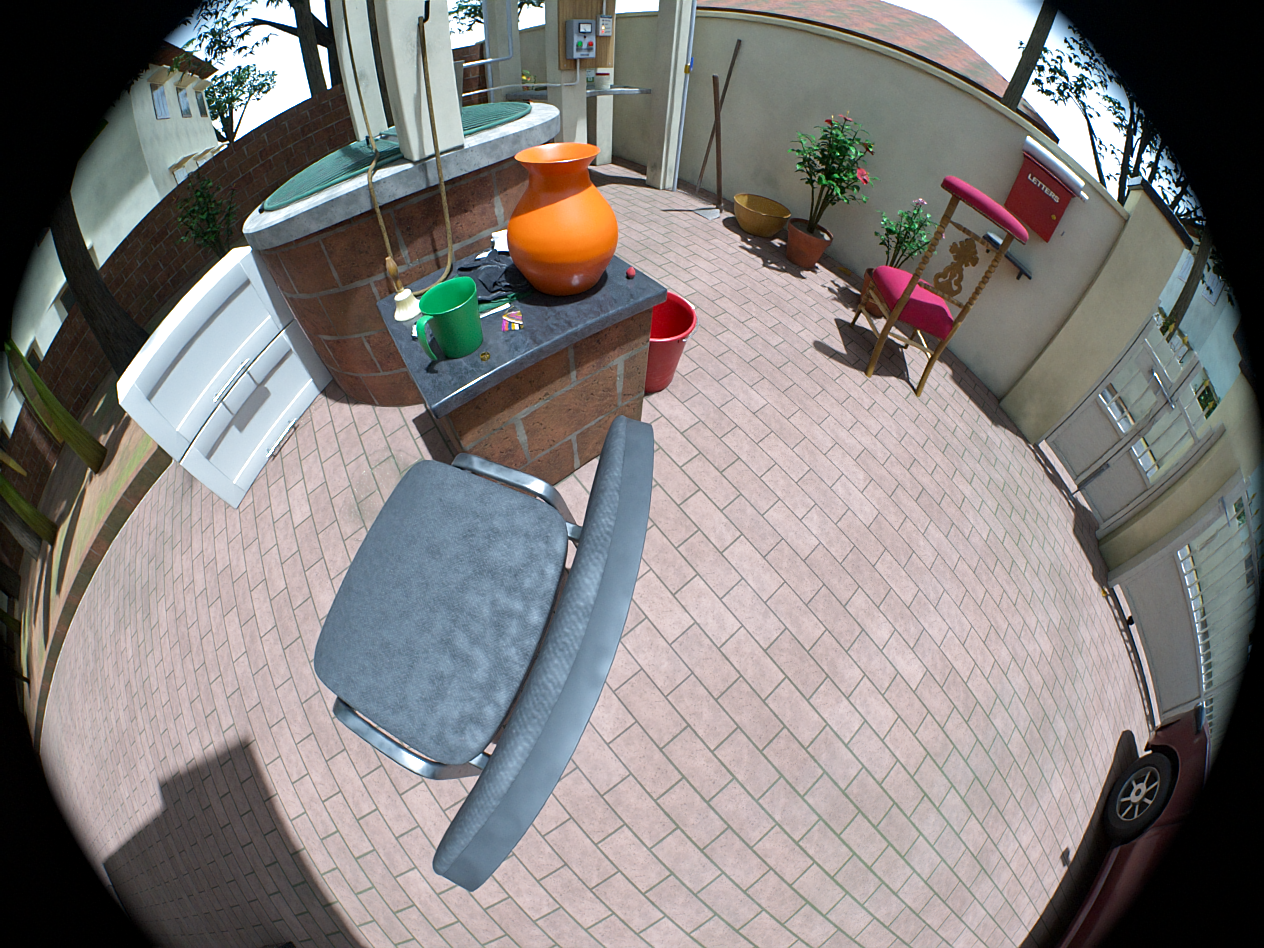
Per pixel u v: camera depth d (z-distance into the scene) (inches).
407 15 12.06
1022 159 27.68
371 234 30.45
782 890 26.97
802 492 49.89
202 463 35.74
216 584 38.46
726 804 32.41
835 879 26.90
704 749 35.28
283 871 21.29
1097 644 36.43
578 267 28.78
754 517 47.89
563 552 25.60
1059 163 19.36
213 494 45.56
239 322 34.76
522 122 32.80
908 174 53.01
